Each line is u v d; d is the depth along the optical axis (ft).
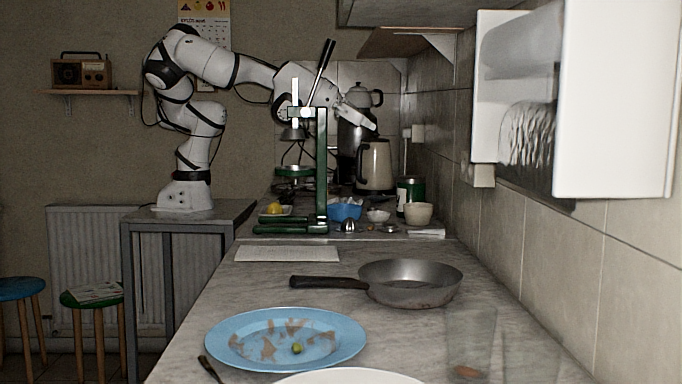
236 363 2.583
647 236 2.178
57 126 9.106
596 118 1.965
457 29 5.013
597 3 1.904
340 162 8.462
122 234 6.386
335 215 5.777
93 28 8.889
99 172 9.241
